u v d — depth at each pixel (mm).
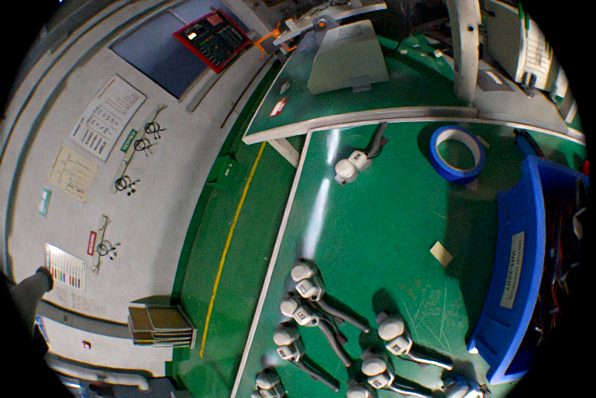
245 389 181
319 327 200
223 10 1783
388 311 155
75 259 665
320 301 207
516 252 60
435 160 186
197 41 1549
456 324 98
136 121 1280
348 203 266
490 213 124
